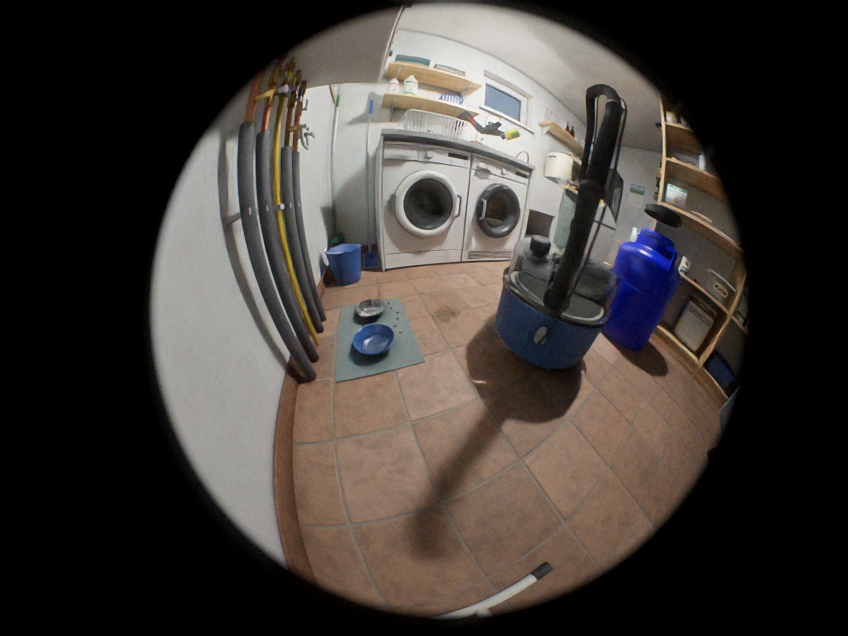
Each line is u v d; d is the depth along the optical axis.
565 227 1.710
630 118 0.667
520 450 0.334
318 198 0.791
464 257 1.389
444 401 0.449
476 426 0.392
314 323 0.574
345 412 0.378
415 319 0.749
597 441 0.314
